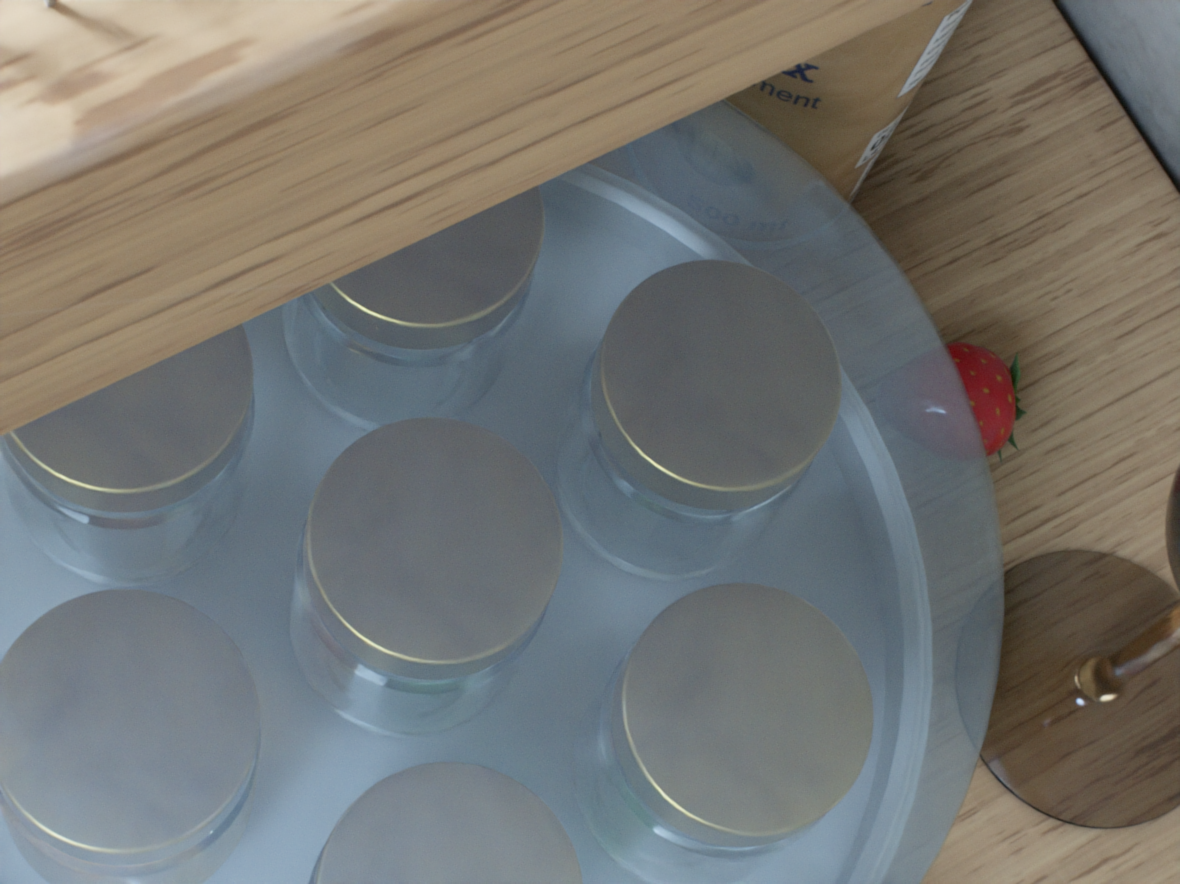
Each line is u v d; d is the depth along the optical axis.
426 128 0.191
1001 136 0.687
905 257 0.670
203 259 0.191
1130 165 0.691
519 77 0.192
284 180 0.186
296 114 0.176
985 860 0.621
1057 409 0.663
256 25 0.169
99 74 0.166
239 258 0.195
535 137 0.206
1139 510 0.658
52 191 0.166
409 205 0.205
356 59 0.173
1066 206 0.683
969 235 0.675
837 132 0.599
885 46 0.558
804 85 0.576
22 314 0.182
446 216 0.212
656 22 0.197
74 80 0.166
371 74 0.177
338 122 0.181
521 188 0.215
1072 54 0.699
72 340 0.192
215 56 0.168
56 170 0.164
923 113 0.685
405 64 0.178
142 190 0.174
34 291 0.179
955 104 0.687
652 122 0.218
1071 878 0.623
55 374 0.196
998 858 0.621
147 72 0.167
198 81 0.167
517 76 0.192
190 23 0.168
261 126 0.175
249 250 0.194
